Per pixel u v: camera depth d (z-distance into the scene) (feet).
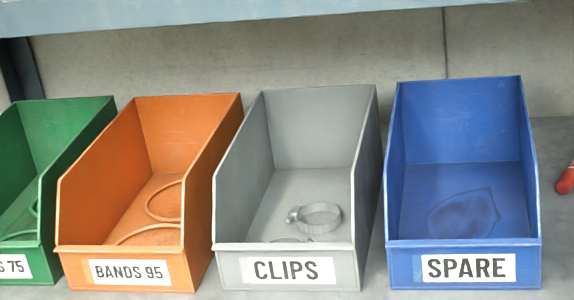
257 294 2.581
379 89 3.534
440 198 2.921
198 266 2.665
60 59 3.767
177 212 3.085
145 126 3.299
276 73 3.592
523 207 2.796
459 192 2.940
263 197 3.099
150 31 3.614
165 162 3.360
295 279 2.543
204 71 3.655
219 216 2.584
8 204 3.300
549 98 3.407
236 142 2.788
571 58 3.311
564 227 2.680
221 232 2.598
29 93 3.858
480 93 2.989
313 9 2.040
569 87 3.369
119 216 3.087
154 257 2.592
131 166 3.200
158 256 2.586
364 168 2.681
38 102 3.369
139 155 3.274
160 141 3.318
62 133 3.420
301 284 2.549
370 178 2.812
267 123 3.194
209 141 2.798
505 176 2.996
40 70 3.815
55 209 2.801
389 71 3.487
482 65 3.396
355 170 2.495
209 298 2.596
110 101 3.269
